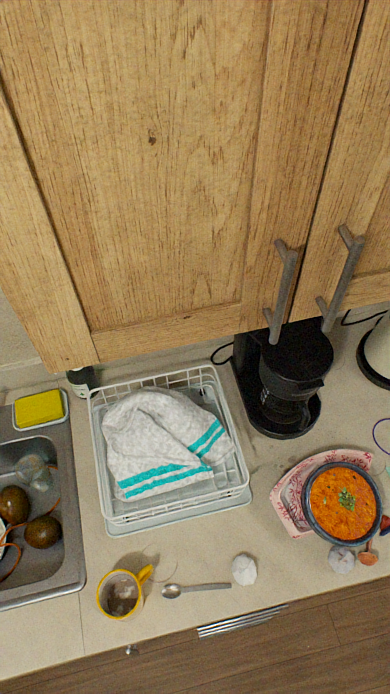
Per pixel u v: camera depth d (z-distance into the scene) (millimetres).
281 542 1041
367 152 480
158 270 562
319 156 471
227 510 1079
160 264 554
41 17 333
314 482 1025
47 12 331
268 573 1011
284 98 412
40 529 1144
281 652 1704
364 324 1320
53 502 1252
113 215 482
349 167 491
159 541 1051
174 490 1102
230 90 405
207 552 1036
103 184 451
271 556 1028
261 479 1112
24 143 402
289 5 354
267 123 428
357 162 488
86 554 1043
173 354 1289
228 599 990
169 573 1018
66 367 670
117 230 499
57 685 1681
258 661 1693
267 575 1010
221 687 1660
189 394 1225
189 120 418
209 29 362
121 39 355
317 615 1758
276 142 446
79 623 978
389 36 390
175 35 361
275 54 380
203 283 600
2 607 994
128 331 633
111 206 473
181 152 442
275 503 1035
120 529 1063
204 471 1068
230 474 1116
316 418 1146
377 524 996
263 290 626
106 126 406
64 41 347
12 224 455
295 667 1681
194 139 434
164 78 384
